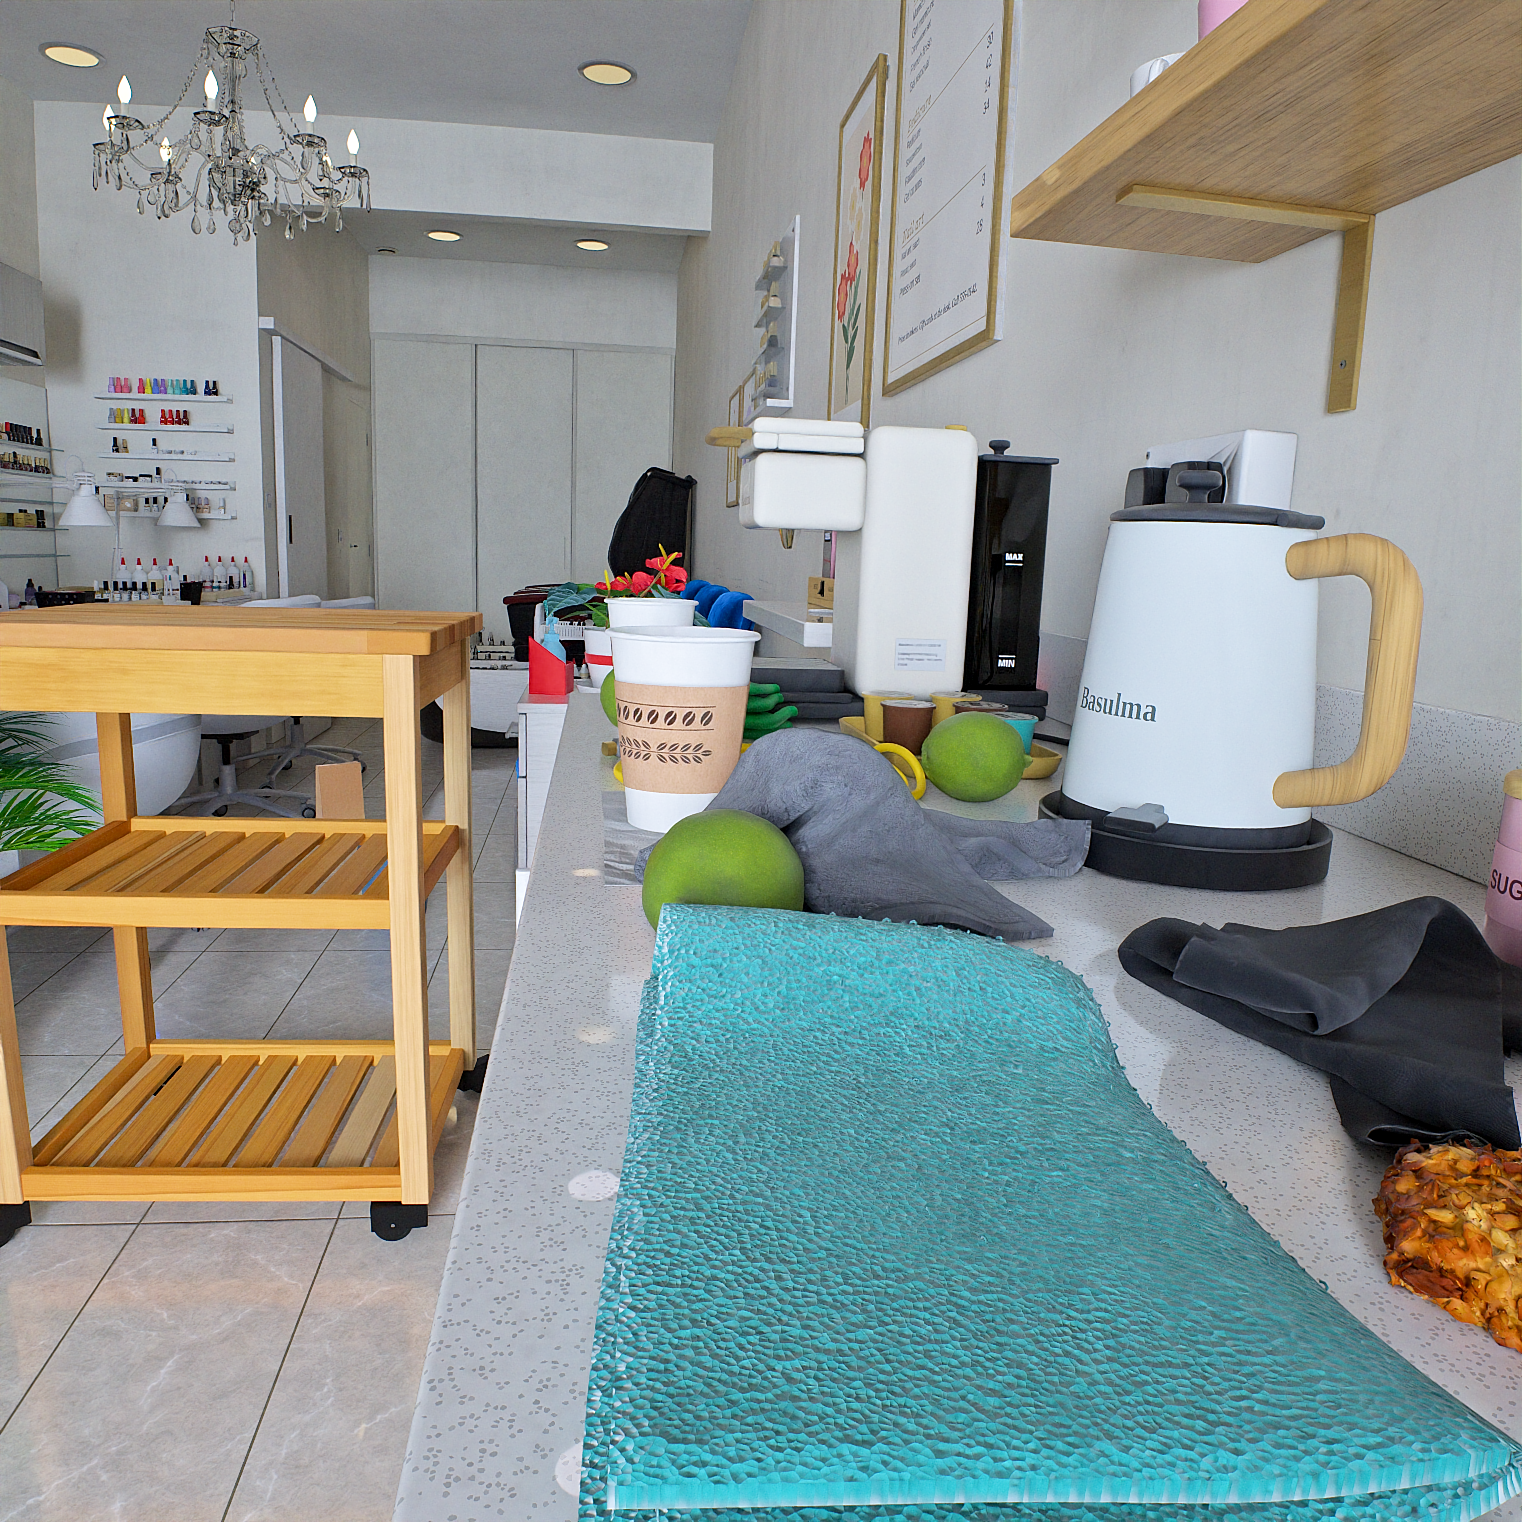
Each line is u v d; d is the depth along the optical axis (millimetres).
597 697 1183
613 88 4421
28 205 4571
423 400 7376
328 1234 1657
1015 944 463
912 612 1040
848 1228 224
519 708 2381
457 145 4853
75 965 2644
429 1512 176
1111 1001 405
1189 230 727
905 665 1048
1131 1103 295
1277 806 554
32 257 4628
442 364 7349
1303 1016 359
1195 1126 314
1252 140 565
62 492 4887
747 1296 202
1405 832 633
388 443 7396
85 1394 1304
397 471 7439
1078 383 1112
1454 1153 265
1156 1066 352
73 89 4451
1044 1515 161
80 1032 2287
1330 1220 268
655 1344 188
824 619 1405
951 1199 238
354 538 6932
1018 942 465
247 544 5051
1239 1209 248
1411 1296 239
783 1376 181
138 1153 1681
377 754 5466
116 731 1881
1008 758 706
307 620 1619
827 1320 196
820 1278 208
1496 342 577
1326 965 402
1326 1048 339
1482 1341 224
